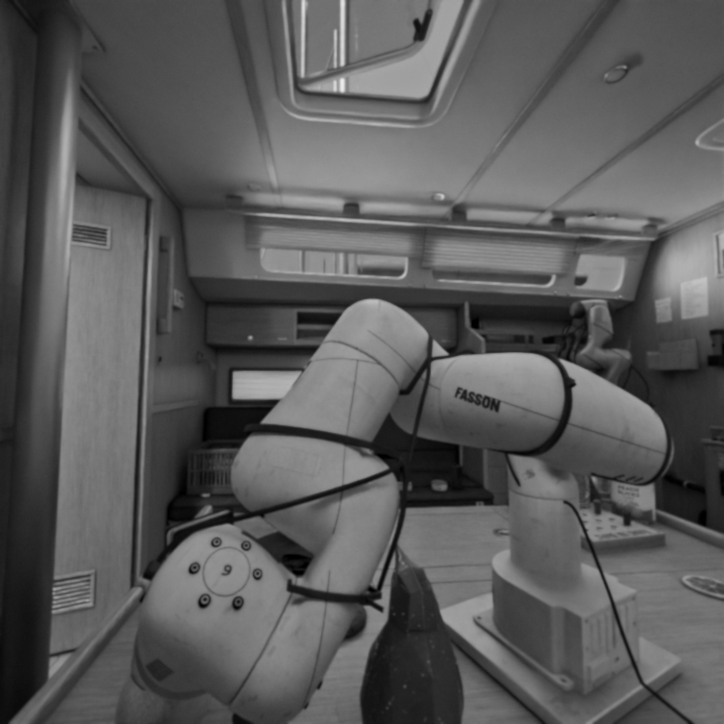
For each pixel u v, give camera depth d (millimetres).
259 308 2477
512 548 465
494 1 898
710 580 609
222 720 357
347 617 225
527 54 1055
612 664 391
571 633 380
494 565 476
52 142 909
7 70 886
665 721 358
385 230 2131
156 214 1667
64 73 932
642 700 378
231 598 212
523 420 256
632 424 304
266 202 1927
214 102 1241
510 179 1701
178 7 927
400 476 2332
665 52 1047
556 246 2288
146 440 1593
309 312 2520
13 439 864
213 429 2402
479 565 663
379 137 1414
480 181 1719
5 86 881
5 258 886
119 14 945
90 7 928
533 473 443
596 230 2135
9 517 850
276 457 247
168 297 1720
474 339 2312
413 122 1315
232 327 2452
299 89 1241
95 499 1493
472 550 722
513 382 263
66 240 930
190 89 1186
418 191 1811
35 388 869
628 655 405
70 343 1485
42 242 890
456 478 2043
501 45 1028
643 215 2058
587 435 268
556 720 344
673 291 2226
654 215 2058
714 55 1056
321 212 1919
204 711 334
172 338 1896
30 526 852
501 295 2399
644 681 385
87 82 1160
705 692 392
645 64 1087
